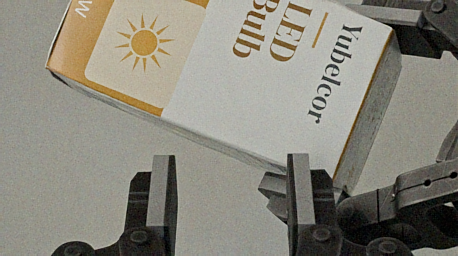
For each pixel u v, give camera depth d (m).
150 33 0.357
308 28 0.344
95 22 0.363
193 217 0.765
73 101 0.765
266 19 0.348
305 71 0.342
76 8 0.366
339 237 0.283
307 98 0.340
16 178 0.756
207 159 0.770
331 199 0.306
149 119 0.372
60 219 0.756
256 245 0.768
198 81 0.350
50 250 0.754
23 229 0.753
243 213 0.769
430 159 0.785
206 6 0.354
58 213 0.757
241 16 0.350
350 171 0.362
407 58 0.791
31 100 0.762
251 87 0.345
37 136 0.760
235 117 0.345
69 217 0.757
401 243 0.280
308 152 0.338
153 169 0.312
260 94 0.344
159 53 0.355
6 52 0.763
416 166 0.784
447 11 0.347
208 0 0.354
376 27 0.340
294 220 0.291
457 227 0.330
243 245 0.767
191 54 0.352
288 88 0.342
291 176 0.308
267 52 0.346
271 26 0.347
